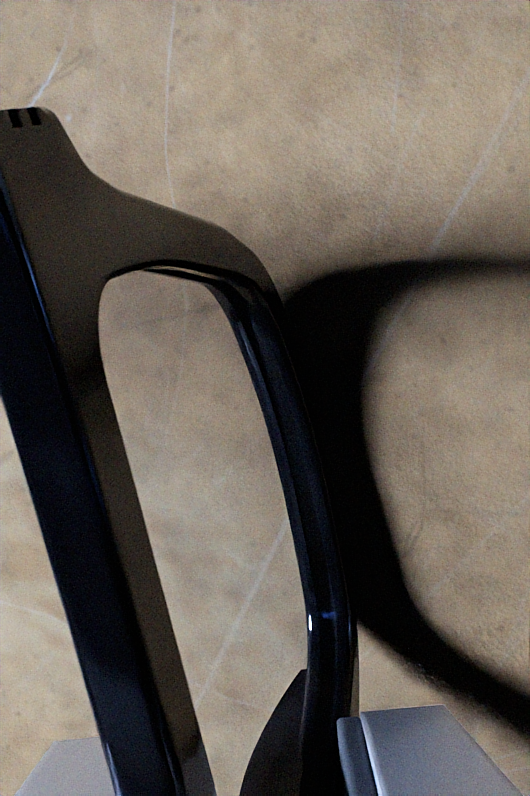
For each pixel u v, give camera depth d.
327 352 0.116
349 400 0.116
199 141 0.114
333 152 0.111
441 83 0.107
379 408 0.116
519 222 0.108
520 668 0.118
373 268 0.113
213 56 0.112
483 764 0.094
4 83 0.118
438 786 0.091
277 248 0.115
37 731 0.135
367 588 0.121
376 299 0.113
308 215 0.113
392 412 0.116
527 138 0.106
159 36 0.113
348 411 0.117
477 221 0.109
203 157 0.114
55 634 0.131
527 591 0.116
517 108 0.106
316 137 0.111
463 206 0.109
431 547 0.118
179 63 0.113
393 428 0.116
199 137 0.114
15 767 0.137
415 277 0.112
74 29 0.115
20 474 0.128
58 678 0.133
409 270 0.112
